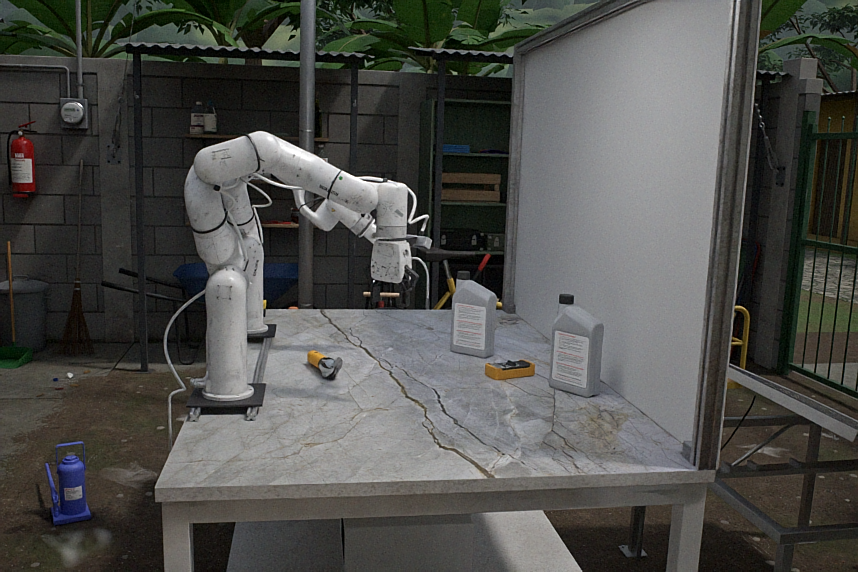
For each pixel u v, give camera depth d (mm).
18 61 5239
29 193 5256
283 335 2714
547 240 2809
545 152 2838
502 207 6007
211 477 1516
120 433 3868
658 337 1914
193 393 1949
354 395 2067
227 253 1873
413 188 5863
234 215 2552
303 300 4121
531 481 1574
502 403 2041
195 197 1836
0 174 5344
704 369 1620
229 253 1879
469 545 2197
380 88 5700
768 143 5274
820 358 5876
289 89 5590
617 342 2168
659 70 1912
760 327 5619
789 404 2108
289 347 2550
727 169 1527
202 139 5384
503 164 5952
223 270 1887
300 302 4129
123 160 5467
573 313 2119
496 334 2838
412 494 1541
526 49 2953
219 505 1494
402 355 2497
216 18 8100
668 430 1855
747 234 5794
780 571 1964
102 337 5648
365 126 5728
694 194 1737
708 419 1613
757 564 2784
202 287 5047
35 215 5428
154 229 5591
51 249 5485
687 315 1767
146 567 2634
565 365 2148
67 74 5293
